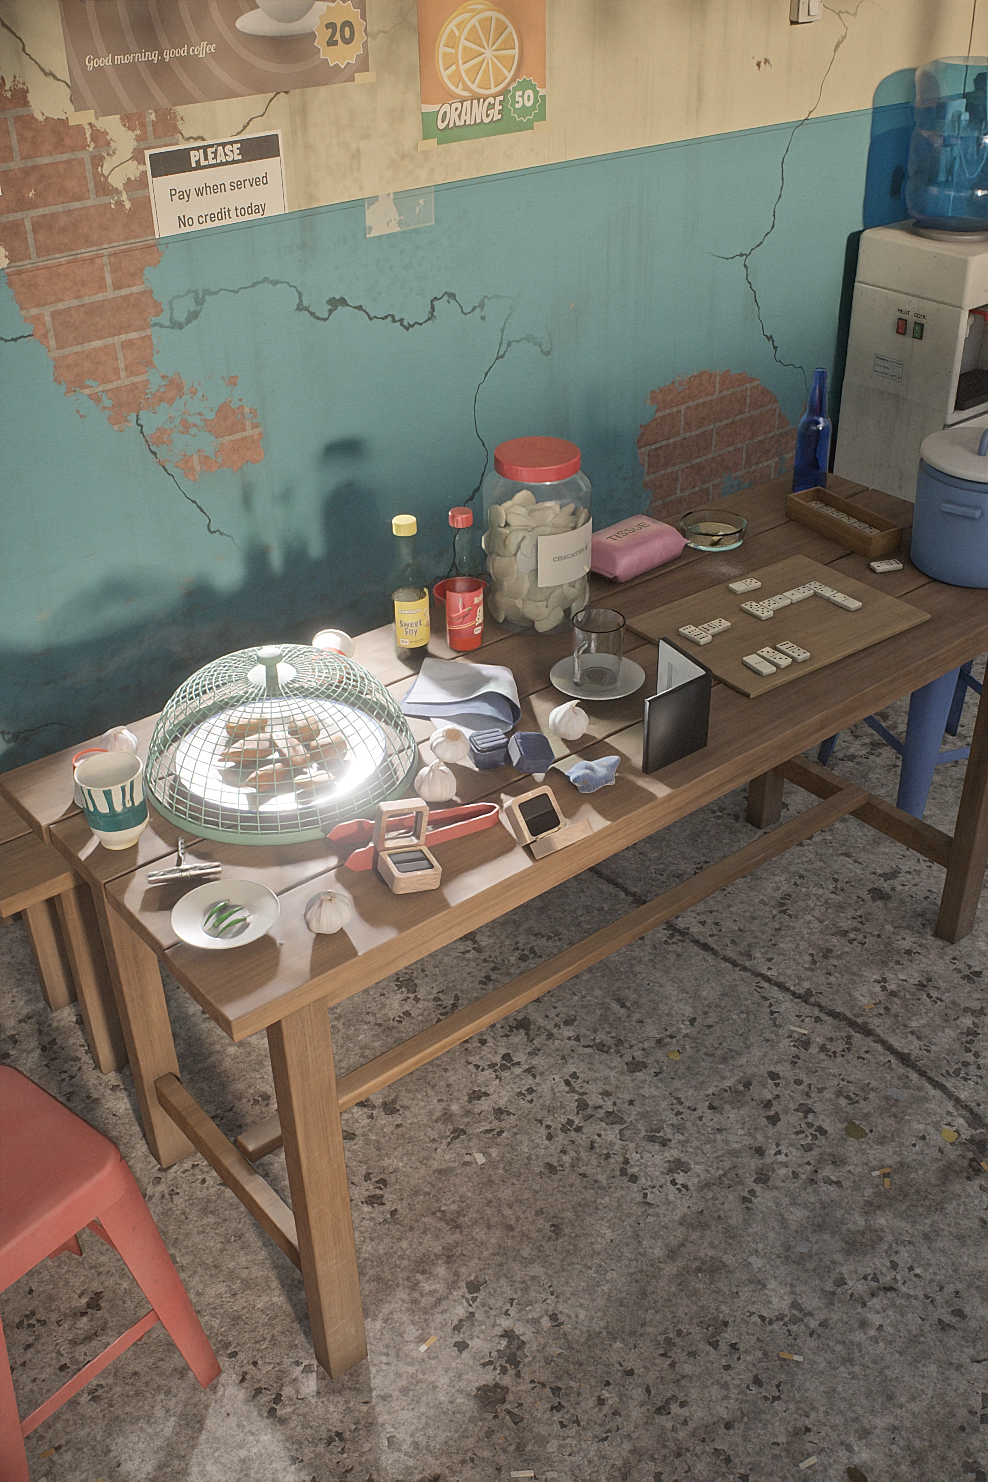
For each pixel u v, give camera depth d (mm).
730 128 3087
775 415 3586
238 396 2585
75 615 2558
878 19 3239
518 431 3056
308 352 2641
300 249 2540
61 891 2163
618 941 2347
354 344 2698
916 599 2202
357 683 1945
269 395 2626
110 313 2363
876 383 3554
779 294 3408
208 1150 2032
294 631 2893
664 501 3451
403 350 2777
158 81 2252
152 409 2486
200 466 2596
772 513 2486
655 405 3293
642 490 3385
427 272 2736
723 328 3332
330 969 1515
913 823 2638
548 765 1807
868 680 1998
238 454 2637
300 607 2878
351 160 2535
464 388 2913
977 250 3258
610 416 3214
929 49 3394
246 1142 1995
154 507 2570
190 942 1531
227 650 2806
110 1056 2390
